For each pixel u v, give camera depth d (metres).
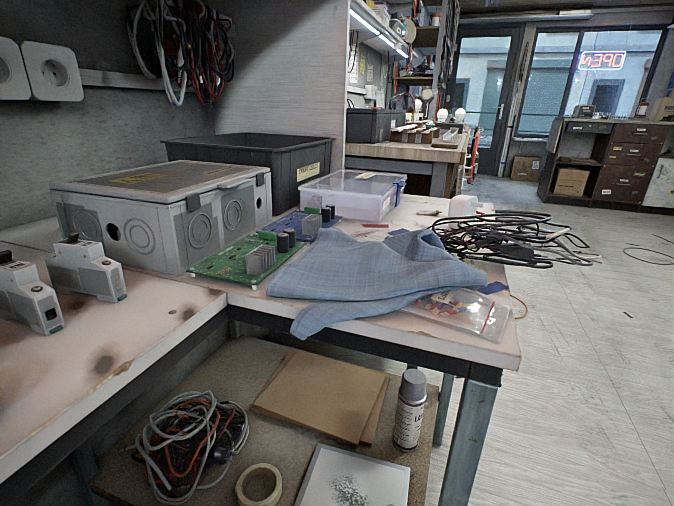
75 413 0.257
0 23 0.541
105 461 0.818
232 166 0.623
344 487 0.762
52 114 0.628
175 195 0.421
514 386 1.374
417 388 0.794
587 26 4.903
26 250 0.505
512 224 0.461
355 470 0.799
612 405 1.299
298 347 1.552
